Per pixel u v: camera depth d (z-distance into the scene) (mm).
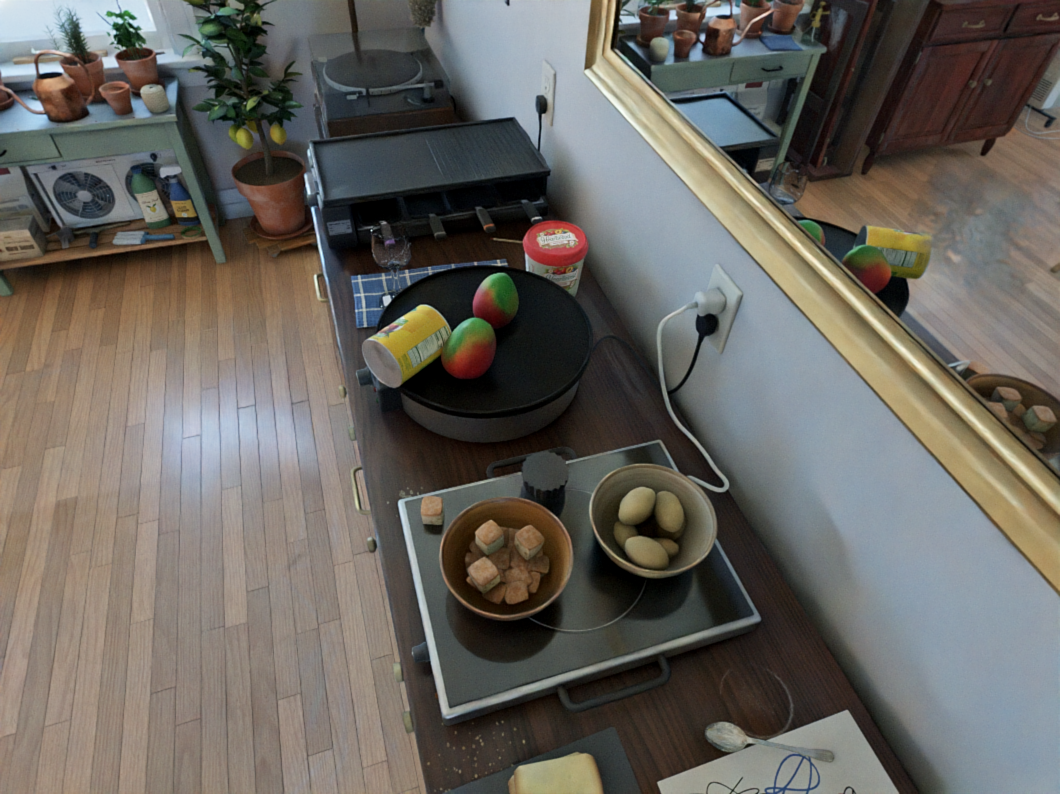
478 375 916
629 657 731
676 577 793
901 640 715
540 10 1326
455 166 1298
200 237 2595
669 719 728
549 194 1506
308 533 1876
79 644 1647
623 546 772
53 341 2362
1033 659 566
